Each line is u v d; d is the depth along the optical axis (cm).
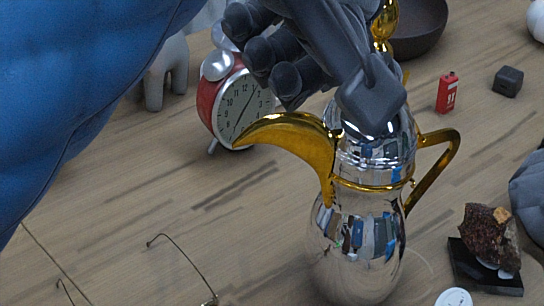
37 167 30.0
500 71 138.7
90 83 29.2
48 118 28.7
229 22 46.0
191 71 135.9
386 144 88.2
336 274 94.2
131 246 103.1
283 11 38.5
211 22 309.9
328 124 90.5
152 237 104.7
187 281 99.3
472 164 122.5
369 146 88.1
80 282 97.7
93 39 28.4
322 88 48.5
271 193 113.4
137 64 29.5
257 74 47.3
